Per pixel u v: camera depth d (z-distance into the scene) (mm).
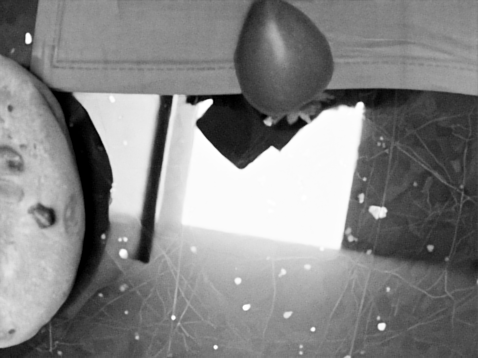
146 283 138
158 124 135
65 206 117
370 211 134
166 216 136
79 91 135
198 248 136
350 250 135
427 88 131
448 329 135
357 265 135
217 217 136
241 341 137
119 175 137
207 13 133
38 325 121
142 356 139
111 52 134
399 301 135
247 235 136
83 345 139
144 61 134
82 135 137
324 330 136
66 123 137
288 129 134
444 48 130
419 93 132
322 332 136
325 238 135
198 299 137
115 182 137
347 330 136
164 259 137
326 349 136
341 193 134
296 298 136
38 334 140
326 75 114
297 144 134
